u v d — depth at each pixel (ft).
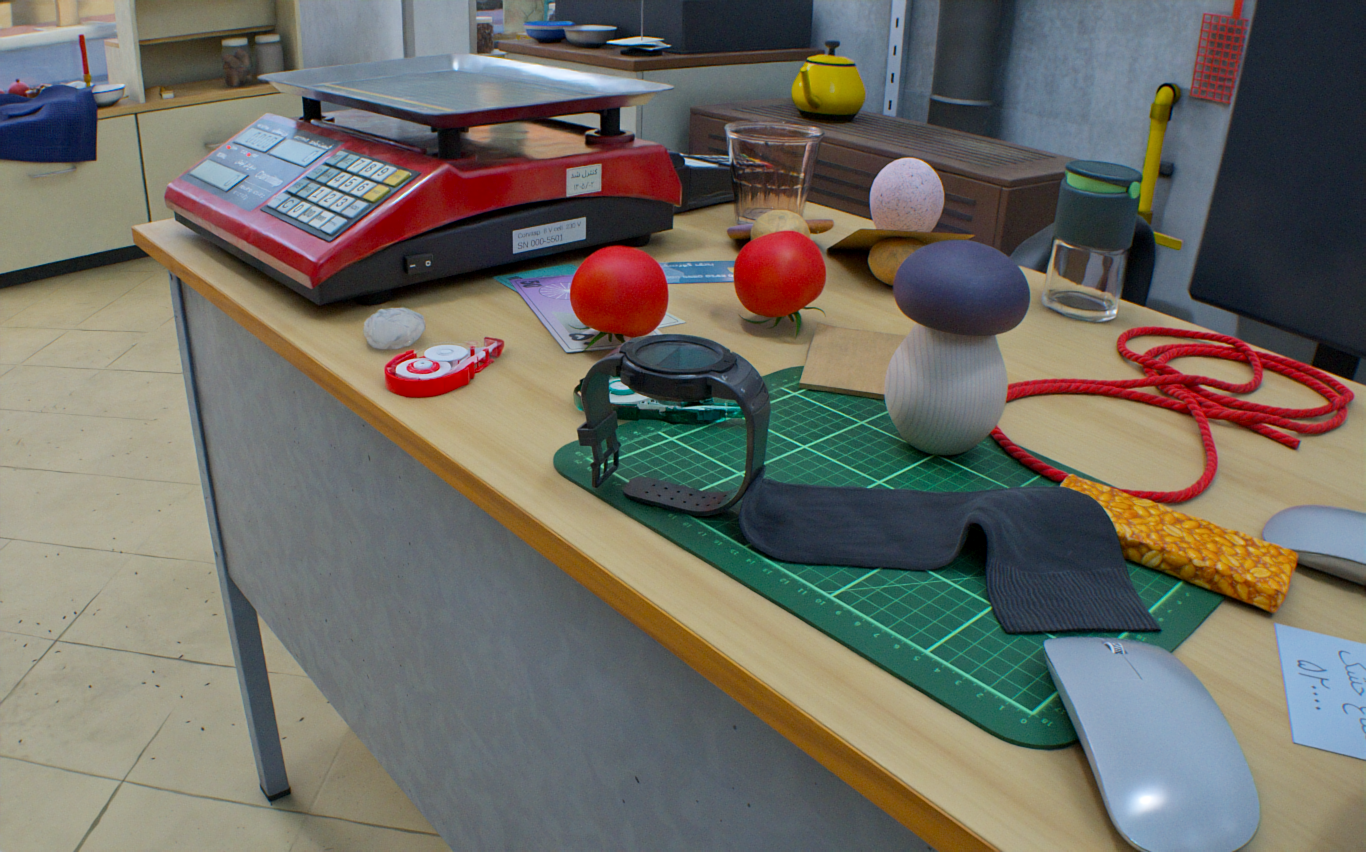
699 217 3.256
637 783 1.799
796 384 2.091
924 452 1.827
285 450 2.862
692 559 1.553
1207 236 4.229
